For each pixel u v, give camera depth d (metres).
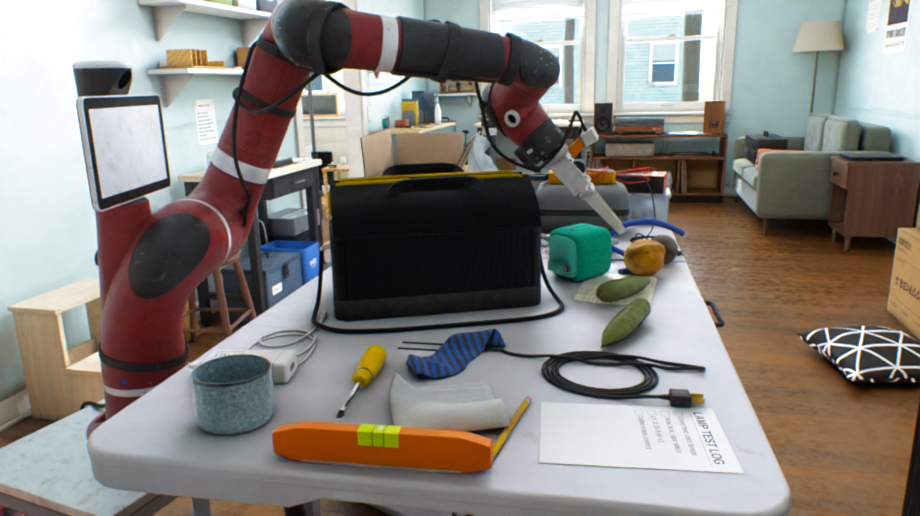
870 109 5.317
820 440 2.187
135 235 1.103
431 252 1.148
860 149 4.852
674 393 0.827
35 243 2.513
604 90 6.725
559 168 1.319
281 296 3.424
